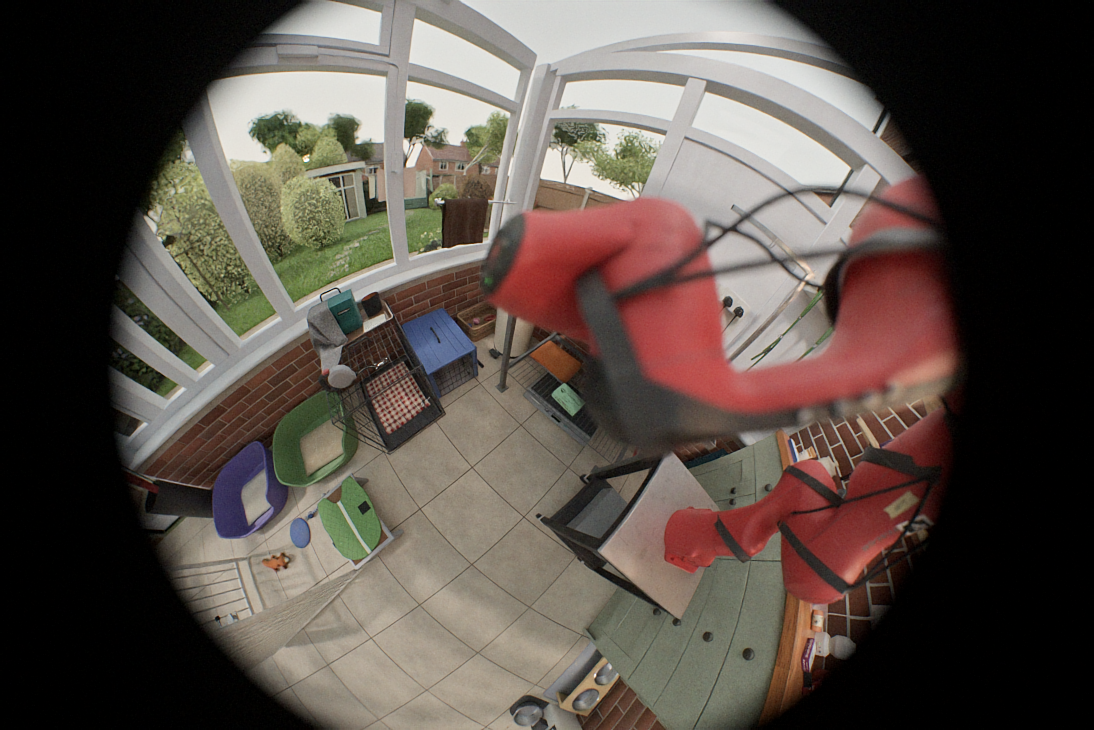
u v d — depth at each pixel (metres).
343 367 0.442
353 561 0.268
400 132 0.306
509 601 0.428
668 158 0.419
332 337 0.514
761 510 0.122
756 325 0.531
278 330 0.379
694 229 0.068
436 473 0.805
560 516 0.643
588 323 0.092
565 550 0.669
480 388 1.216
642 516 0.319
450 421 1.020
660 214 0.070
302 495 0.370
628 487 0.964
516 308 0.129
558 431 1.148
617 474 0.666
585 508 0.669
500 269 0.104
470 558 0.556
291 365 0.462
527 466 0.964
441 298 1.197
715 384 0.059
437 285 1.095
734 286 0.558
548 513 0.804
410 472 0.758
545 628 0.332
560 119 0.541
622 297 0.080
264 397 0.334
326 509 0.349
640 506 0.336
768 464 0.357
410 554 0.472
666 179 0.503
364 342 0.862
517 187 1.016
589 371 0.107
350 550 0.293
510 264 0.099
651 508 0.333
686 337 0.066
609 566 0.609
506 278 0.103
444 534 0.605
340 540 0.297
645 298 0.076
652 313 0.074
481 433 1.027
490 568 0.542
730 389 0.056
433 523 0.626
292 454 0.442
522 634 0.297
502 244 0.100
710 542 0.172
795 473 0.099
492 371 1.324
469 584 0.455
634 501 0.365
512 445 1.027
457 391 1.158
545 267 0.103
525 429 1.111
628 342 0.077
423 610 0.285
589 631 0.307
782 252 0.298
